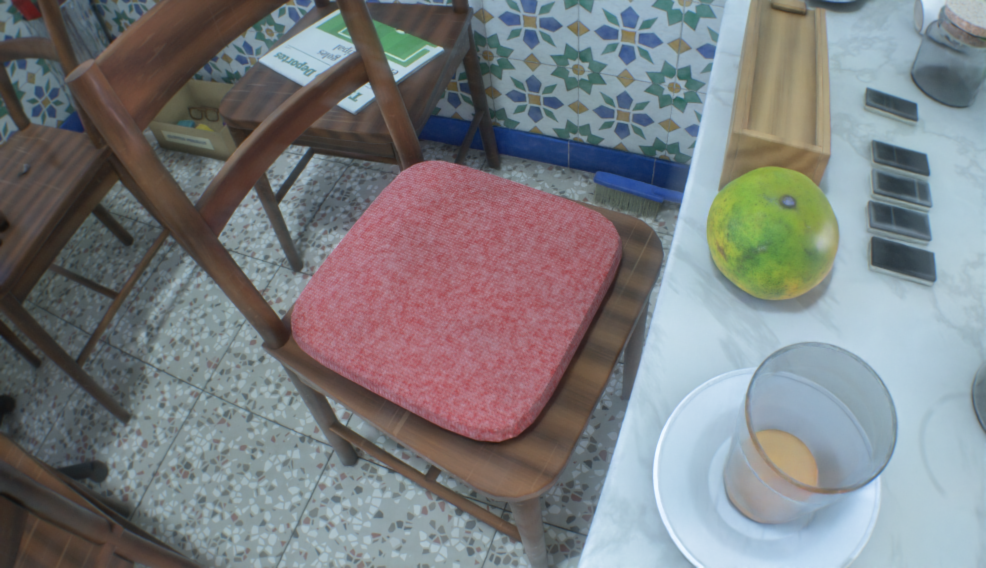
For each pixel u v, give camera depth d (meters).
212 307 1.305
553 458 0.610
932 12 0.503
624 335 0.689
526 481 0.597
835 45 0.524
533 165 1.498
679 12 1.077
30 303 1.347
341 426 0.913
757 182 0.339
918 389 0.320
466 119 1.487
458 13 1.116
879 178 0.408
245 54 1.555
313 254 1.376
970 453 0.292
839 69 0.501
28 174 0.957
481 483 0.599
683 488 0.289
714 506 0.289
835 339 0.345
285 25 1.427
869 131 0.451
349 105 0.956
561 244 0.721
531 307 0.672
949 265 0.370
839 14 0.558
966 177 0.417
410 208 0.770
